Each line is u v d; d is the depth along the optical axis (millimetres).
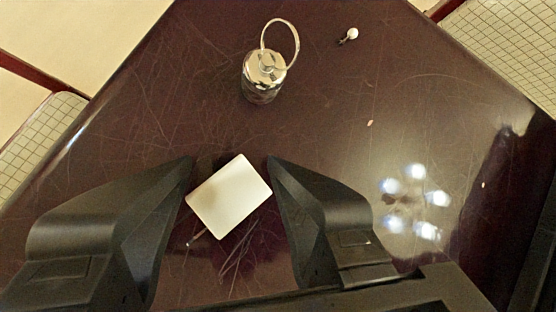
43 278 53
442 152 196
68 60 633
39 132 342
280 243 151
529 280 191
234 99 155
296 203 120
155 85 144
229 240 143
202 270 137
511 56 404
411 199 182
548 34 356
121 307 66
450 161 197
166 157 140
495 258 196
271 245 150
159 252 94
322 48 178
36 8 629
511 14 353
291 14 175
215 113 151
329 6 185
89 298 51
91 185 128
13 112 587
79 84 632
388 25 199
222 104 153
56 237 57
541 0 326
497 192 207
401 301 61
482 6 359
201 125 148
